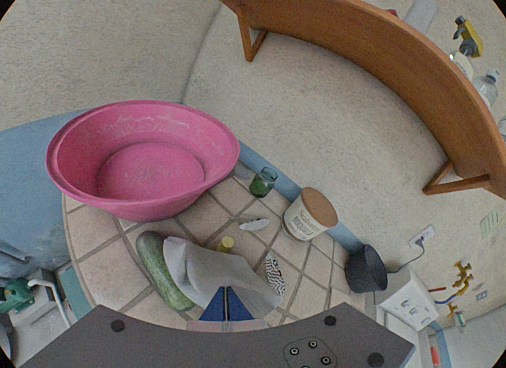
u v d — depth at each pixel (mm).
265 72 336
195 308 137
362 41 111
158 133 345
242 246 264
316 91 293
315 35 180
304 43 236
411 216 237
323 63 244
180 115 350
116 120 212
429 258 192
